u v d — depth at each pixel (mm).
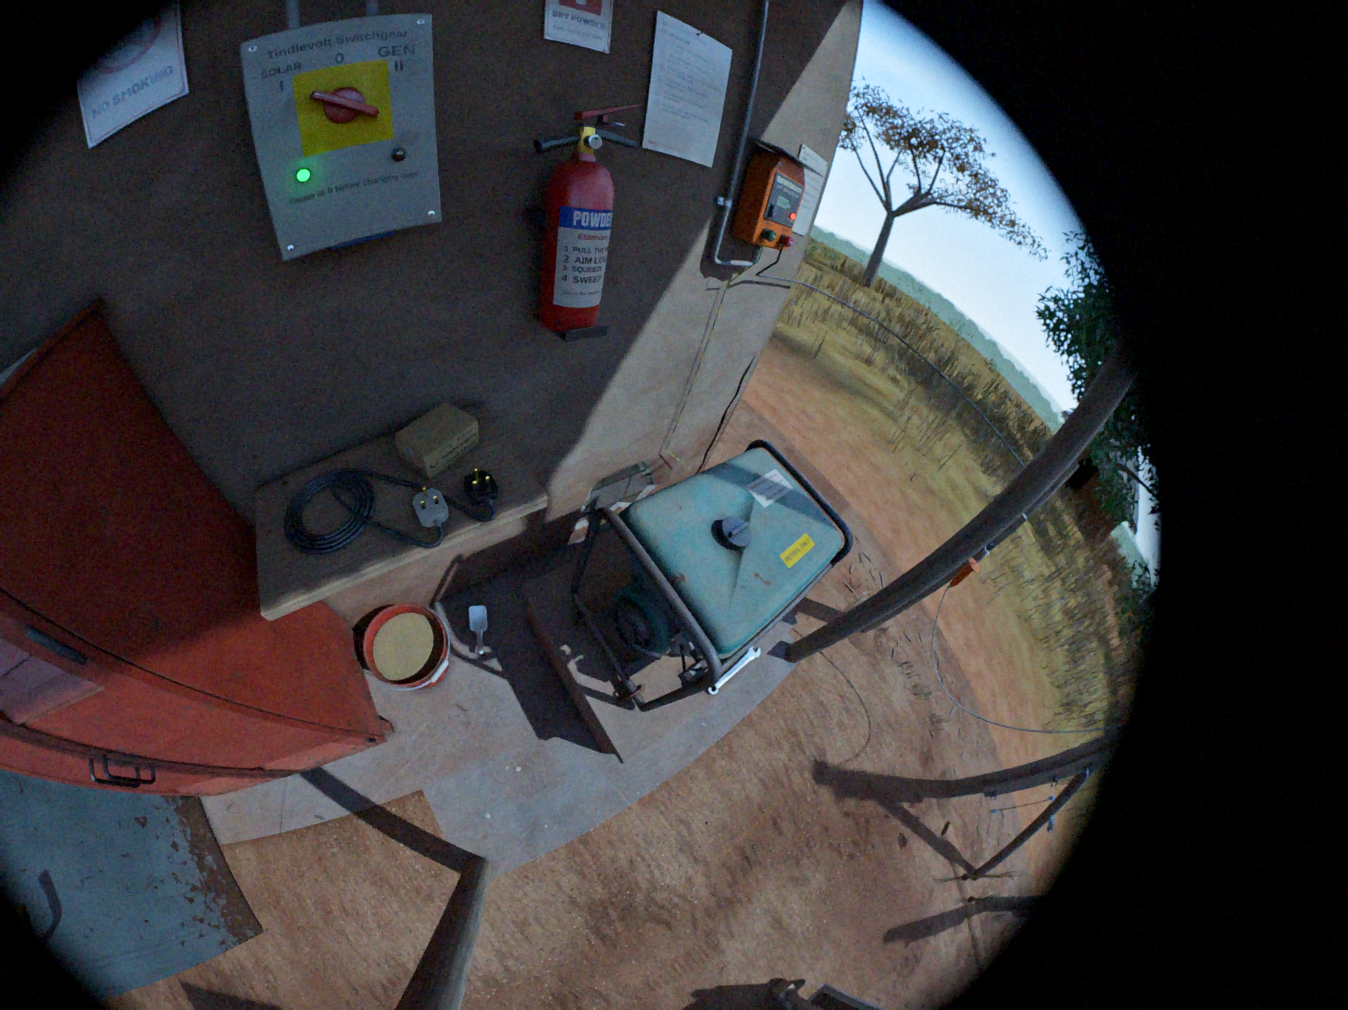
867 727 1028
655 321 785
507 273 547
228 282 329
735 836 871
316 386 540
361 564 527
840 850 744
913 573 671
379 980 549
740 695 1176
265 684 492
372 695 1165
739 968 537
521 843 904
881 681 1136
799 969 456
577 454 1080
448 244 460
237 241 294
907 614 1320
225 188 228
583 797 995
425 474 614
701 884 781
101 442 242
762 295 847
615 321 739
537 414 870
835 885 656
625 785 1014
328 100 158
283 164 202
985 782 500
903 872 570
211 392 431
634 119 354
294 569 516
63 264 129
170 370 359
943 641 1200
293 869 757
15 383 91
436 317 556
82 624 169
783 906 664
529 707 1171
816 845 786
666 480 1541
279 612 486
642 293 701
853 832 774
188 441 459
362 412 631
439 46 188
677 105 331
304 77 130
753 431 2075
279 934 582
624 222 535
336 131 200
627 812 960
